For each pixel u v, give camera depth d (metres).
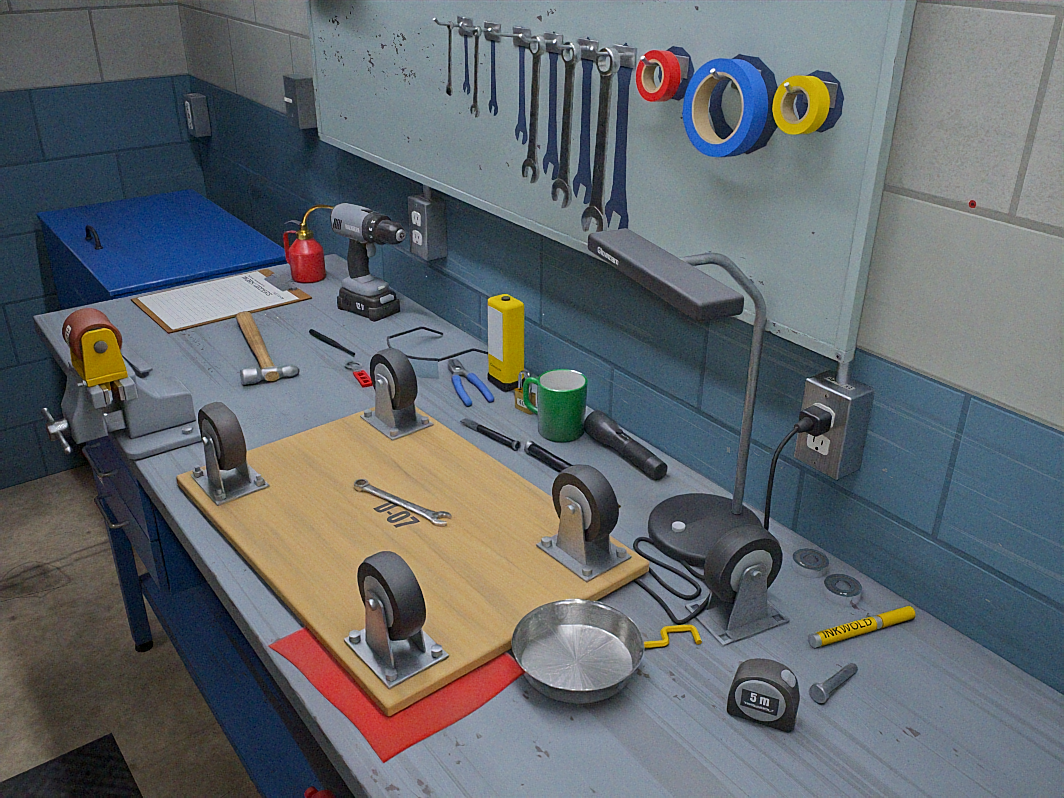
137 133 2.920
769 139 1.154
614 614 1.146
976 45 0.973
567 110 1.386
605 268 1.552
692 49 1.214
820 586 1.253
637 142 1.340
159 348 1.893
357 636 1.116
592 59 1.366
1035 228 0.975
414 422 1.582
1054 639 1.080
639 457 1.488
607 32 1.330
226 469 1.385
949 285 1.068
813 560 1.292
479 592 1.204
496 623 1.153
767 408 1.344
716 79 1.160
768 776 0.982
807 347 1.187
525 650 1.126
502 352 1.702
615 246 1.170
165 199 2.907
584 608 1.161
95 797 2.025
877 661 1.131
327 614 1.169
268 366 1.772
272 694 2.030
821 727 1.041
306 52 2.231
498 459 1.530
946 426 1.119
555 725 1.041
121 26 2.785
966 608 1.164
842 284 1.124
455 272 1.946
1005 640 1.132
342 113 2.055
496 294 1.841
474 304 1.918
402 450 1.511
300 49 2.252
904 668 1.121
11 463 3.068
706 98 1.182
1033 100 0.942
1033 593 1.087
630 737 1.027
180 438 1.553
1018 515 1.075
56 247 2.676
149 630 2.412
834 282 1.133
